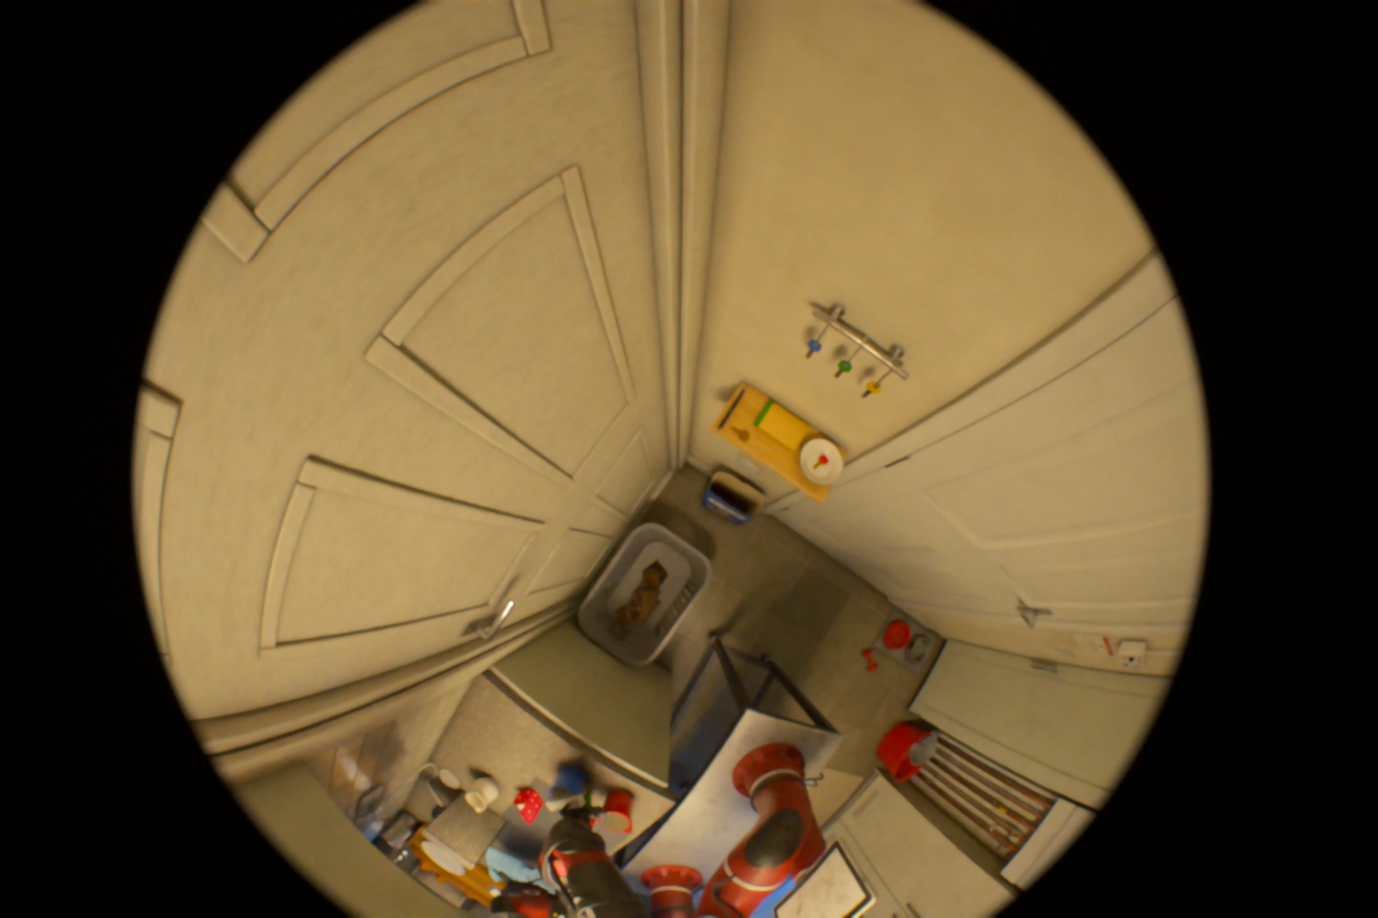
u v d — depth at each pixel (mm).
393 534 270
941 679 1211
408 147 79
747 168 273
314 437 141
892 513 791
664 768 676
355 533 216
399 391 203
